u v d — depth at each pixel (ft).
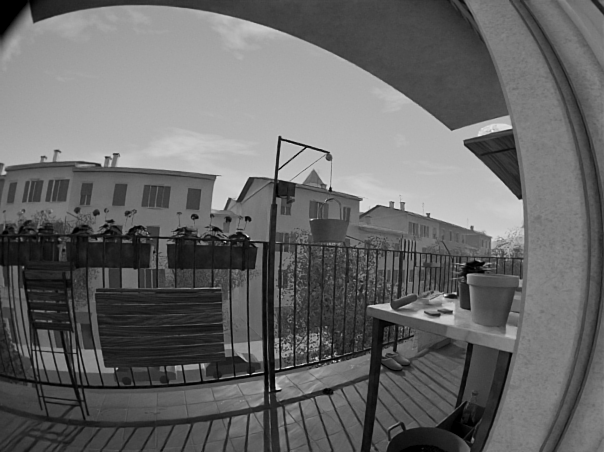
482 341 1.367
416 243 9.469
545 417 0.834
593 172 0.692
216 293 4.362
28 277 1.961
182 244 4.072
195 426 3.333
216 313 4.359
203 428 3.337
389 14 4.350
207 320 4.245
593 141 0.652
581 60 0.526
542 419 0.846
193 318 4.085
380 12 4.317
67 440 1.537
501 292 1.432
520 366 1.034
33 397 1.746
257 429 3.619
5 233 1.713
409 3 3.797
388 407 4.539
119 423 2.649
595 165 0.638
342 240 5.754
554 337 0.893
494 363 3.534
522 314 1.064
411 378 5.843
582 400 0.676
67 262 2.661
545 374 0.900
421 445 2.529
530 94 0.900
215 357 4.302
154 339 3.615
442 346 8.162
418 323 1.814
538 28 0.662
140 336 3.457
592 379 0.659
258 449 3.094
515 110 1.009
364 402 4.769
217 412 3.916
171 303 3.849
